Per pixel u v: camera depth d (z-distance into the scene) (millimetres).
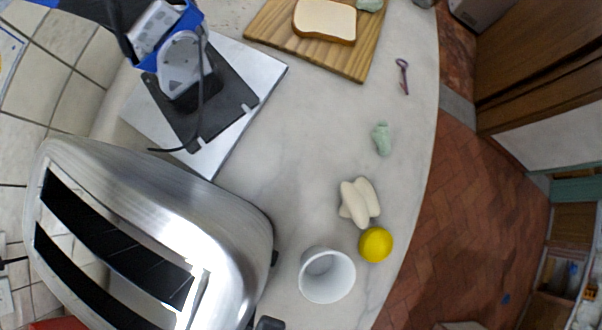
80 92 264
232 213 175
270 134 320
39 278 217
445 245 1164
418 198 310
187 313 114
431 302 1119
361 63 316
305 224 307
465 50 1333
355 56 317
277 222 307
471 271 1135
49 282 113
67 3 68
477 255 1147
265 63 317
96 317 111
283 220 307
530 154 950
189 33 168
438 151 1231
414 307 1122
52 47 170
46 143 126
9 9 67
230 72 306
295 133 320
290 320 291
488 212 1182
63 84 221
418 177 313
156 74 238
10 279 143
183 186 177
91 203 120
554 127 555
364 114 323
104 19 102
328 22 311
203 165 301
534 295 944
